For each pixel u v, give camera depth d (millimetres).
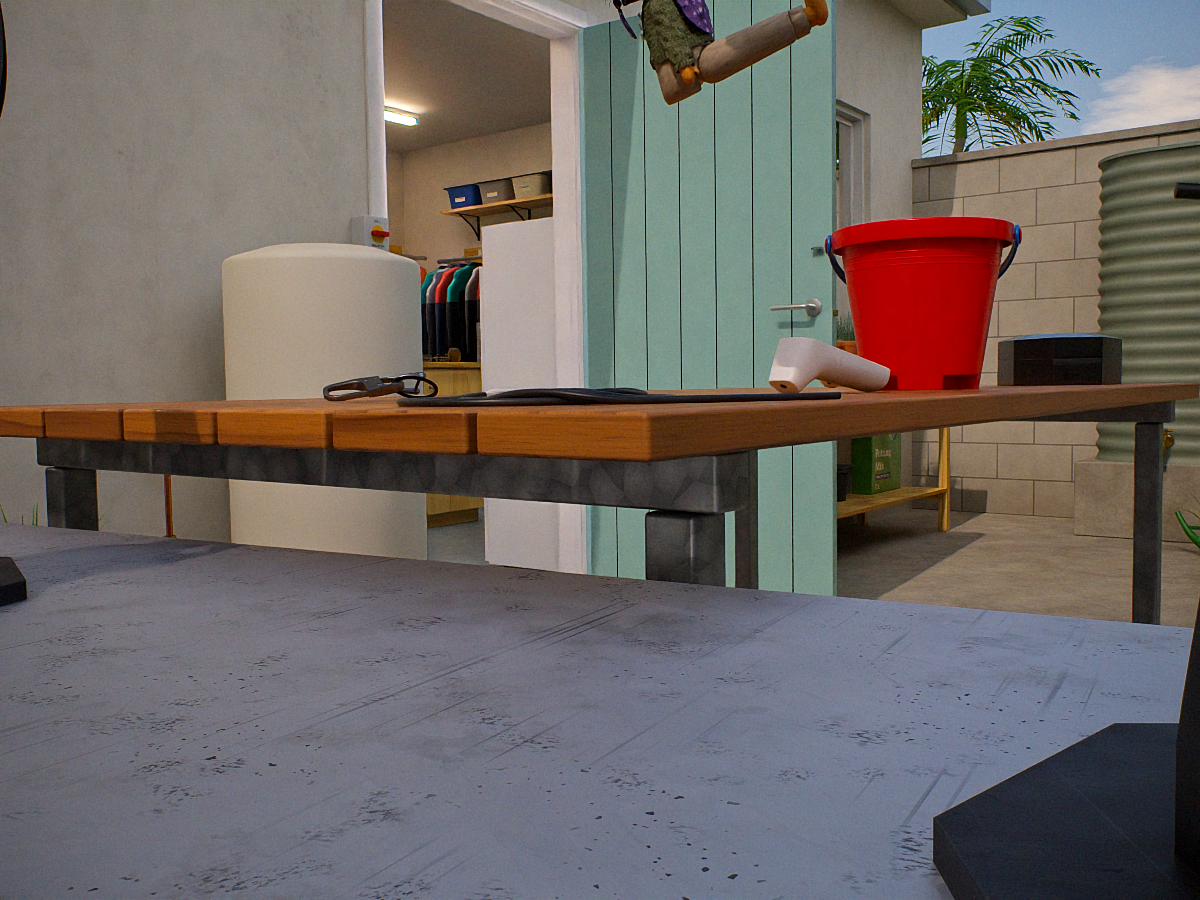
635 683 343
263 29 2773
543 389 594
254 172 2762
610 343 3781
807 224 3354
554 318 4180
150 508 2558
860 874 209
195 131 2627
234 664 374
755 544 1914
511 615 447
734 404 559
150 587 523
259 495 2402
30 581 545
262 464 756
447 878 209
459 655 382
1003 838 203
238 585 525
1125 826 207
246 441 624
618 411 462
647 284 3684
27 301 2321
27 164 2314
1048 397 933
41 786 261
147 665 375
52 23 2349
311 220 2907
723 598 476
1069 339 1461
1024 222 5914
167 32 2563
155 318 2557
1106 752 248
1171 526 4963
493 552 4450
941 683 338
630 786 256
